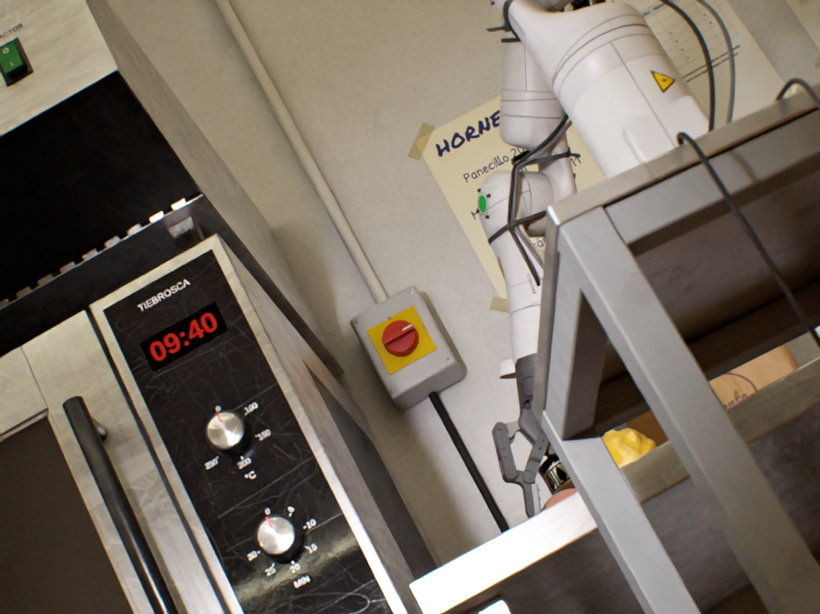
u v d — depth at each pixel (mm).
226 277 1791
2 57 1744
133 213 2387
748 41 2539
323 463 1707
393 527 1941
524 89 1870
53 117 2115
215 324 1775
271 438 1725
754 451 1660
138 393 1770
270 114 2656
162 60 2725
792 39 2528
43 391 1791
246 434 1713
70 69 1732
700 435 1108
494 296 2492
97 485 1686
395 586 1656
